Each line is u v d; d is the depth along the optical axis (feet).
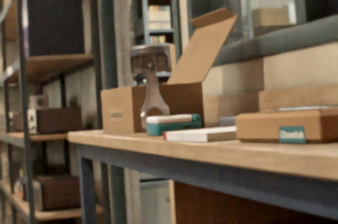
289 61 4.849
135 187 10.295
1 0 13.625
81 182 6.097
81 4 10.734
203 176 3.155
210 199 3.652
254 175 2.623
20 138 10.764
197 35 5.713
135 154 4.281
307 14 4.550
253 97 5.326
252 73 5.453
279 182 2.424
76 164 13.313
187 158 3.143
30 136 10.668
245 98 5.470
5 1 14.908
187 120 4.071
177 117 4.060
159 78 18.391
